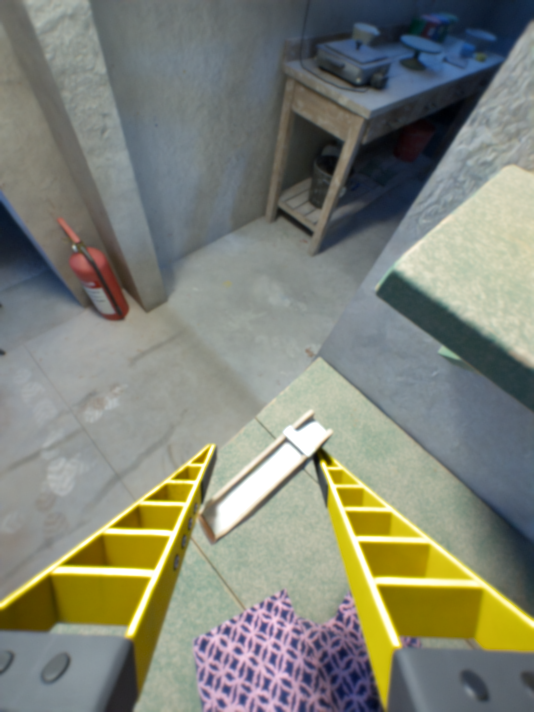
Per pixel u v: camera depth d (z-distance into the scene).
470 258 0.156
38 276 1.658
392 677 0.060
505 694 0.053
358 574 0.082
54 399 1.333
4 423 1.255
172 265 1.839
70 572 0.077
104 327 1.553
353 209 2.076
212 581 0.384
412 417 0.497
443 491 0.484
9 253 1.721
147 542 0.092
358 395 0.552
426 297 0.143
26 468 1.182
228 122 1.438
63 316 1.551
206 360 1.537
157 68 1.070
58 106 0.809
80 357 1.451
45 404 1.316
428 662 0.057
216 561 0.396
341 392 0.550
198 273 1.835
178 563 0.093
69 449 1.238
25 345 1.443
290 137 1.685
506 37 2.530
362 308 0.433
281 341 1.662
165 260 1.787
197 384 1.463
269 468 0.138
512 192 0.201
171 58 1.080
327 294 1.895
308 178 2.302
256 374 1.535
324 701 0.308
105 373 1.427
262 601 0.378
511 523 0.475
